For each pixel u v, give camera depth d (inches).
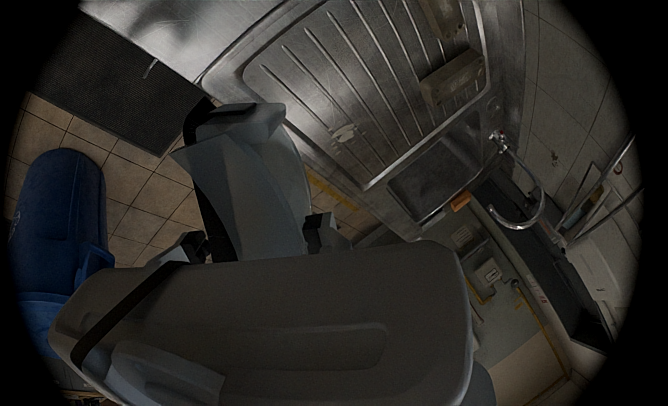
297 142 22.14
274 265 4.47
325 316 3.41
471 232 109.88
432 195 49.01
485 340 93.86
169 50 11.97
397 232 46.87
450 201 48.55
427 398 2.18
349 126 23.51
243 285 4.20
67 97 31.67
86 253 29.36
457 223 113.92
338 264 4.18
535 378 77.12
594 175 20.93
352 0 14.37
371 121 24.37
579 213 24.52
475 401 2.34
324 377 2.66
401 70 20.99
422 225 49.79
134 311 4.04
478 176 46.49
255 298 3.92
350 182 29.68
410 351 2.70
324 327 3.29
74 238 30.31
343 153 26.07
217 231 7.00
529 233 76.06
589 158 20.42
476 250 103.26
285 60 16.34
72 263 27.71
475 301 101.12
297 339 3.30
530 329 85.26
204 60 13.57
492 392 2.35
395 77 21.26
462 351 2.52
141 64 36.89
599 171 19.17
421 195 49.95
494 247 103.23
